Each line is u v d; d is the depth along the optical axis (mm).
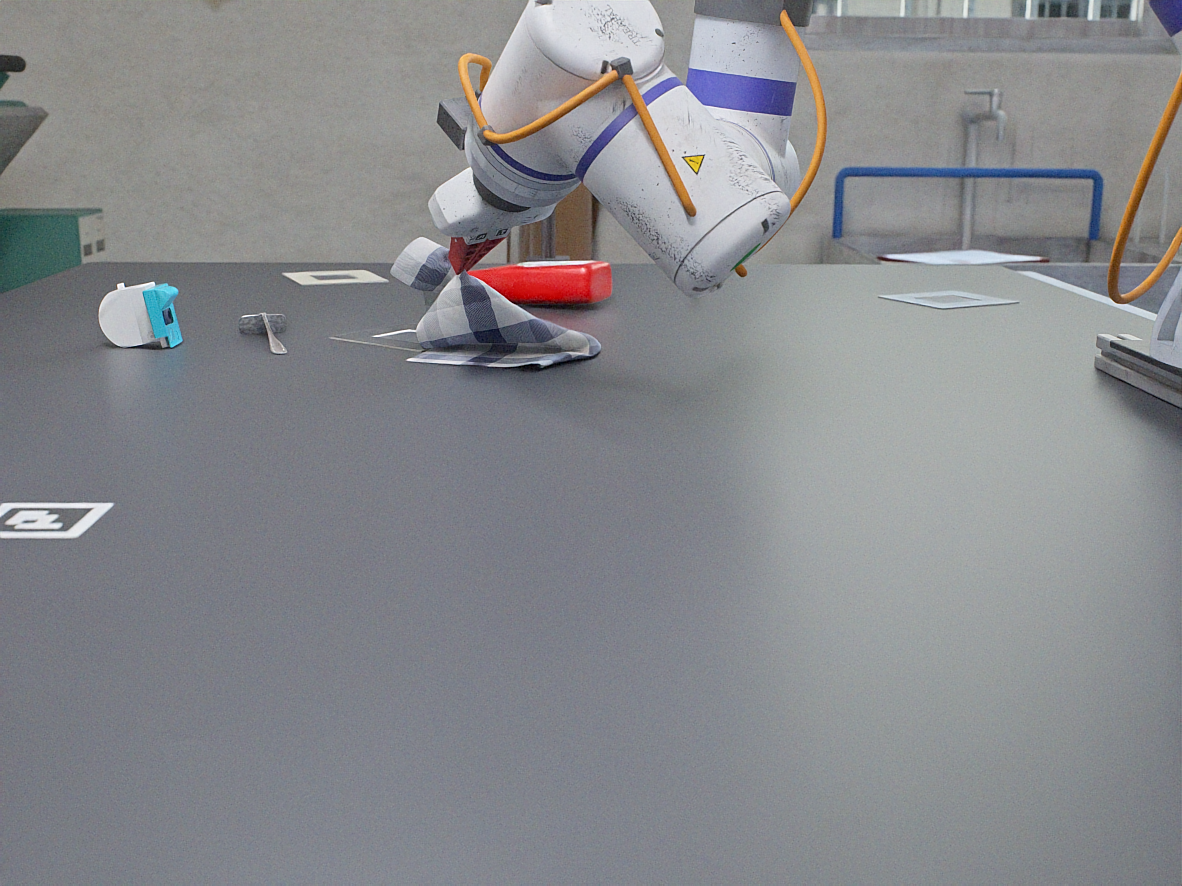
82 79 2883
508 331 1228
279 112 2917
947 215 3031
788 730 509
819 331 1401
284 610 624
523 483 835
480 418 1004
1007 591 657
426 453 903
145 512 769
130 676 551
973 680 555
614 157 949
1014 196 3028
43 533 730
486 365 1198
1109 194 3036
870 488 831
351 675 554
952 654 581
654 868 417
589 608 630
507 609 628
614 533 740
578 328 1405
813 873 415
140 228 2962
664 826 441
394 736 502
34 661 565
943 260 2693
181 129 2916
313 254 2992
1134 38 3051
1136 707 531
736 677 556
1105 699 538
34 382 1116
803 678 556
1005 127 2785
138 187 2941
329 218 2975
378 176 2958
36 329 1369
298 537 728
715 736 504
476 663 567
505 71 979
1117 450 928
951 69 2956
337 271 1836
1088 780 473
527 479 844
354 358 1231
